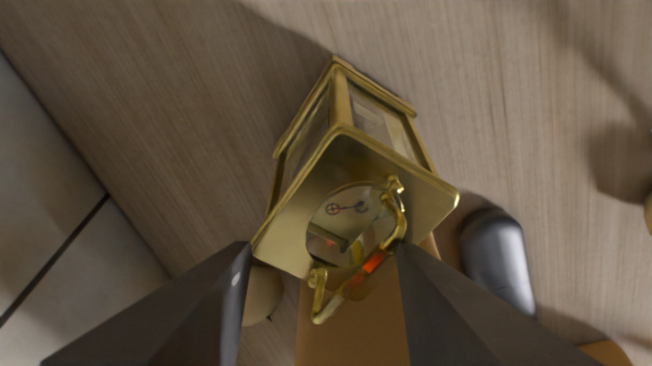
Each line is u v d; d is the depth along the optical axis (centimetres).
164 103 24.0
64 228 23.5
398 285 23.0
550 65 22.9
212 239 29.6
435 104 24.1
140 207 28.0
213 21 21.5
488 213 27.4
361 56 22.5
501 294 30.5
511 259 28.7
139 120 24.5
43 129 24.0
